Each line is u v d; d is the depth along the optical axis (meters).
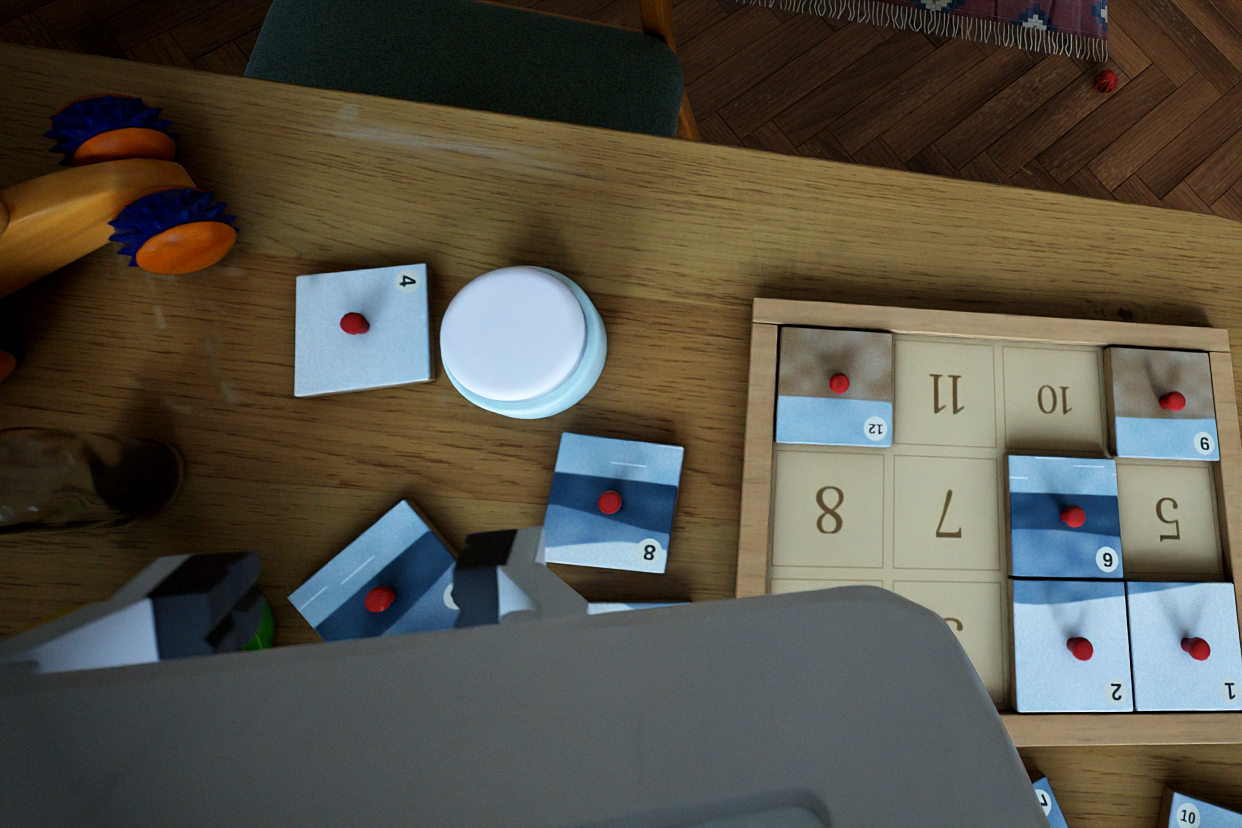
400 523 0.332
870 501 0.368
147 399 0.339
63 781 0.076
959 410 0.387
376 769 0.079
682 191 0.403
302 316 0.349
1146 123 1.355
